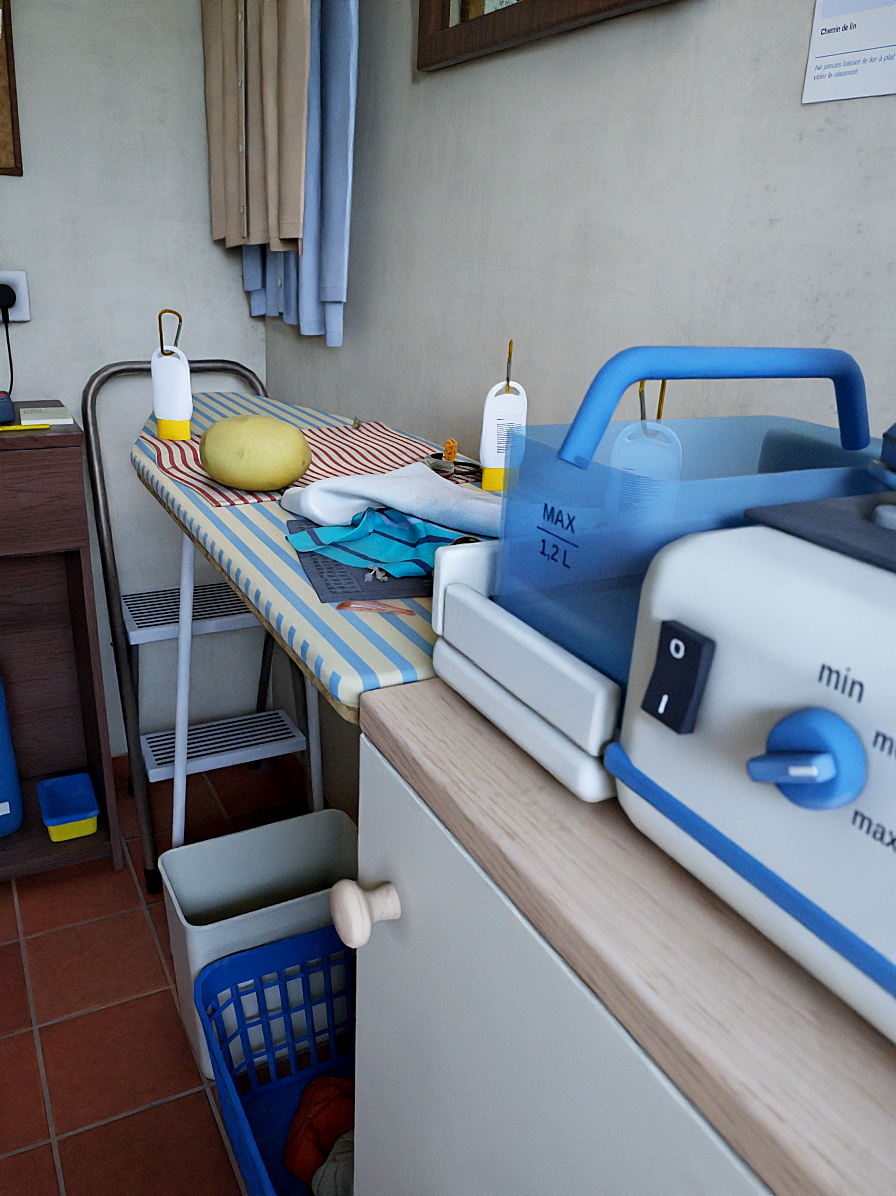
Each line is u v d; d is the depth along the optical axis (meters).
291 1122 1.159
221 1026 1.133
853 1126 0.228
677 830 0.300
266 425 0.762
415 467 0.850
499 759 0.394
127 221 1.533
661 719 0.286
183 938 1.150
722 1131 0.245
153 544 1.756
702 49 0.686
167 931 1.500
